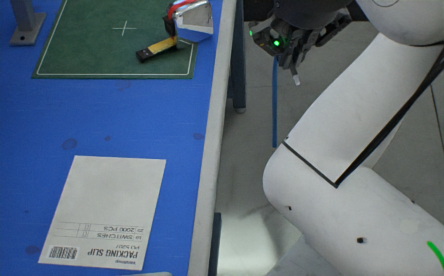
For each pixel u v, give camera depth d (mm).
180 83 1275
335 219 931
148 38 1373
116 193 1097
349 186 943
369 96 978
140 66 1313
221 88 1260
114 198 1090
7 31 1431
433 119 2407
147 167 1131
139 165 1136
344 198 935
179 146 1162
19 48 1386
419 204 2151
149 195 1089
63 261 1011
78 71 1316
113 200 1087
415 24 567
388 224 896
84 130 1205
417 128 2382
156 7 1446
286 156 1009
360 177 954
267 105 2516
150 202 1079
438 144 2323
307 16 789
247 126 2448
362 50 2698
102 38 1384
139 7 1451
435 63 957
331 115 988
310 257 1172
